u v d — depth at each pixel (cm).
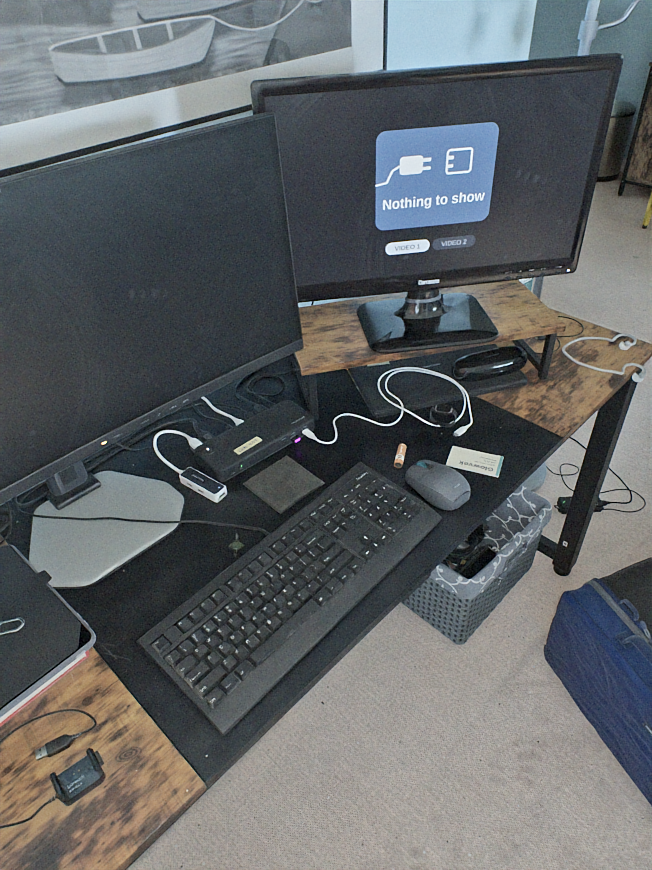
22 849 66.1
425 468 102.6
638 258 332.8
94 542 96.3
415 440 113.5
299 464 109.7
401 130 97.5
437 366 127.7
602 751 143.2
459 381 123.4
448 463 108.2
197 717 76.1
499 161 102.8
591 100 99.0
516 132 100.3
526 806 135.2
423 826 133.0
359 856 129.3
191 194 84.4
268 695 77.8
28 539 98.9
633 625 135.2
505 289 129.6
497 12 151.5
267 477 106.6
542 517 163.0
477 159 102.0
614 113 394.3
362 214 104.8
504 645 164.2
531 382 125.6
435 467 102.3
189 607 84.9
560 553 175.2
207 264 90.5
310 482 105.3
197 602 85.5
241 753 73.8
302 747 146.3
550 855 128.2
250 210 91.2
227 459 106.9
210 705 75.3
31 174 70.7
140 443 115.7
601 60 95.3
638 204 389.4
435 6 136.0
